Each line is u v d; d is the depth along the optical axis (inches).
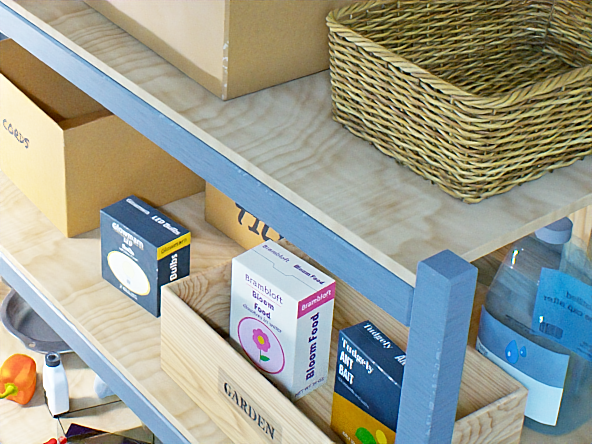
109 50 61.34
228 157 53.04
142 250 70.36
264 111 55.56
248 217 75.67
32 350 93.77
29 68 88.12
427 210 48.35
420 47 56.06
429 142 48.97
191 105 56.22
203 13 55.80
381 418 58.27
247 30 55.14
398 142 50.59
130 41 62.16
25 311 100.64
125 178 78.97
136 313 71.88
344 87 52.56
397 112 49.89
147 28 60.76
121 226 71.31
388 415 57.65
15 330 95.83
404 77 48.68
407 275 45.08
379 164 51.40
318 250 49.07
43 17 64.94
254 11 54.88
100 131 76.32
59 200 78.11
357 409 60.06
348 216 48.13
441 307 43.73
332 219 48.02
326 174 50.83
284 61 57.08
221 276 66.85
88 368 94.83
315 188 49.93
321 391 65.23
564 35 58.29
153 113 57.11
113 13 63.54
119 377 68.21
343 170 51.06
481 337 63.69
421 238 46.73
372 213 48.27
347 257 47.58
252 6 54.70
